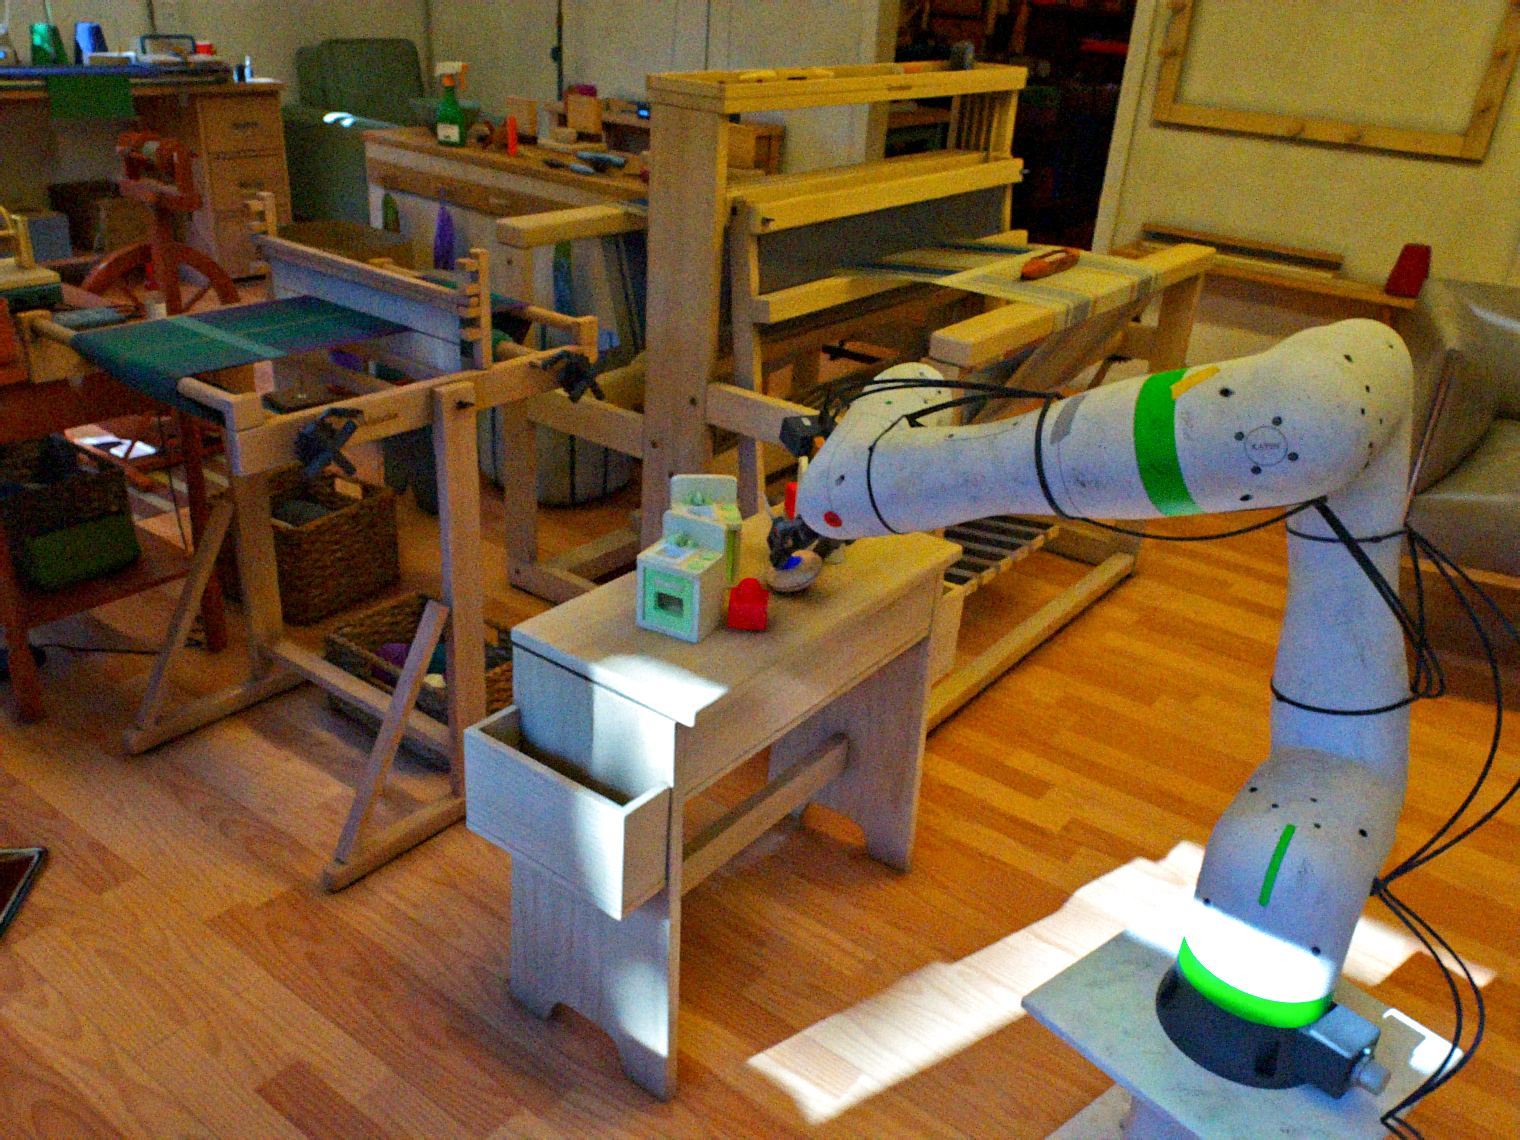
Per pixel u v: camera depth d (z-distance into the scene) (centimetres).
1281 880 109.8
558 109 501.5
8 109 461.4
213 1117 154.9
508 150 372.1
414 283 185.1
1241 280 407.2
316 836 202.9
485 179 360.8
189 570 242.7
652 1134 156.3
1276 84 384.1
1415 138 364.1
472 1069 163.5
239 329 182.8
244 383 213.3
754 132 347.5
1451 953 111.5
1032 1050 172.3
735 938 187.6
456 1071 163.1
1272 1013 115.2
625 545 291.7
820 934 189.5
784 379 439.5
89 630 256.2
